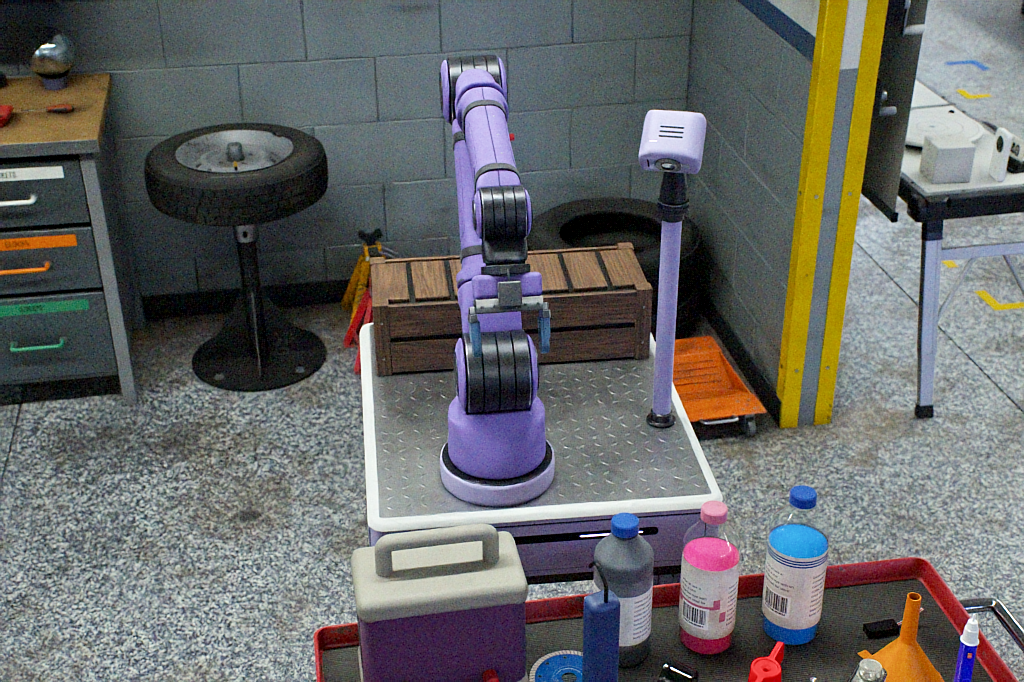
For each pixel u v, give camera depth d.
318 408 4.309
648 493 2.241
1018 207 4.032
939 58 7.185
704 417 4.036
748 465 3.996
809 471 3.966
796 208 3.860
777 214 4.023
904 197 4.128
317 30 4.457
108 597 3.534
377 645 1.888
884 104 4.104
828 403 4.146
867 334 4.665
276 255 4.813
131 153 4.555
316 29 4.455
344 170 4.701
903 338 4.637
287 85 4.527
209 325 4.801
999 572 3.568
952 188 4.043
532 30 4.574
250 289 4.433
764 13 3.988
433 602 1.866
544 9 4.547
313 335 4.700
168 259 4.758
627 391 2.520
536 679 2.008
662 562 2.276
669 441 2.374
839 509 3.806
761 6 4.007
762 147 4.096
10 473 4.031
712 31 4.459
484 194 1.901
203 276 4.807
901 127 4.008
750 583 2.158
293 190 4.088
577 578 2.280
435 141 4.704
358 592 1.877
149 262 4.750
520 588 1.882
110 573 3.618
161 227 4.695
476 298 1.913
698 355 4.363
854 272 5.074
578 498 2.232
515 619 1.908
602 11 4.583
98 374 4.302
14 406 4.353
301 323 4.803
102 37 4.363
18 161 3.929
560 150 4.797
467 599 1.873
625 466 2.310
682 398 4.171
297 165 4.118
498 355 2.140
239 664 3.306
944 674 2.015
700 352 4.370
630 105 4.759
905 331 4.678
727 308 4.562
